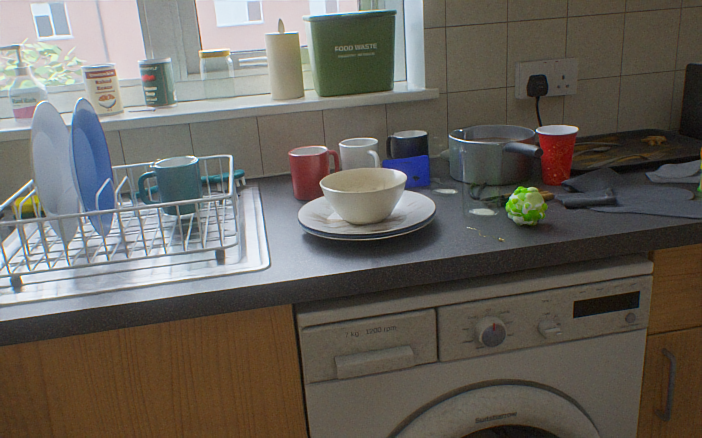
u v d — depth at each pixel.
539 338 1.010
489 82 1.477
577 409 1.047
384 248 0.974
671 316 1.063
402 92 1.426
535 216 0.998
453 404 0.993
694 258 1.035
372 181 1.116
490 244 0.959
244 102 1.437
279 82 1.428
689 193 1.111
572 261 0.965
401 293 0.964
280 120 1.412
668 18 1.512
